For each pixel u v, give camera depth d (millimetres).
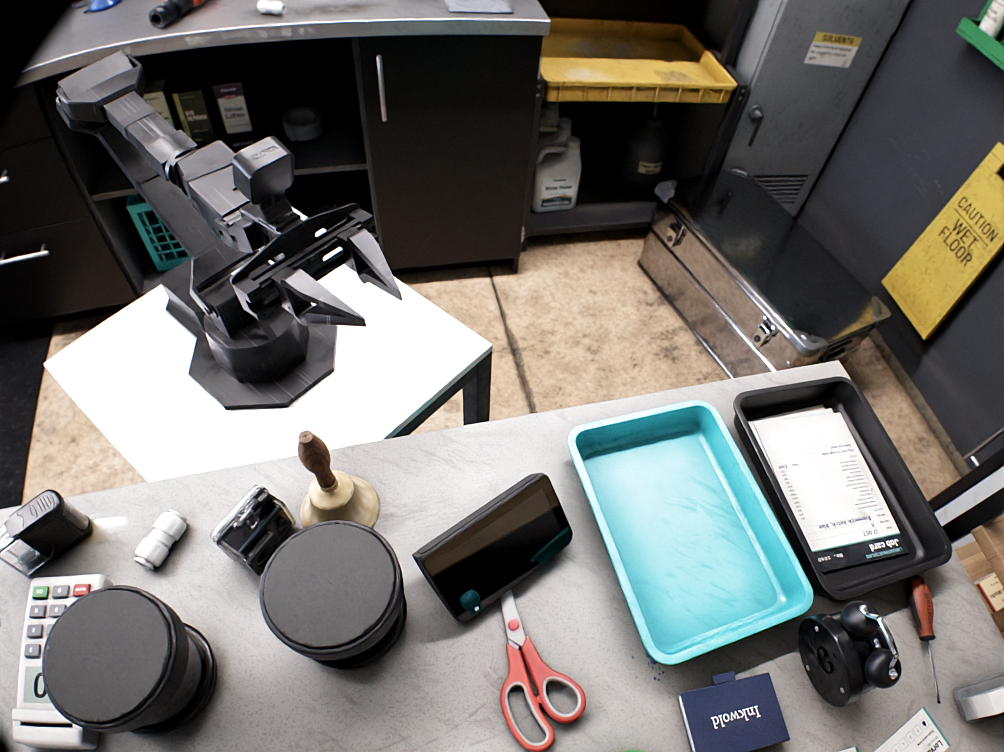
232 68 1701
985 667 647
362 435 790
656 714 563
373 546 485
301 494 618
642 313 2120
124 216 1574
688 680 586
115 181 1397
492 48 1397
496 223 1875
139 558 527
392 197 1671
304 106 1692
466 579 557
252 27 1136
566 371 1914
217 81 1392
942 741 591
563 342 1979
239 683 509
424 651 557
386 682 536
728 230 1906
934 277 1865
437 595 588
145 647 408
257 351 747
